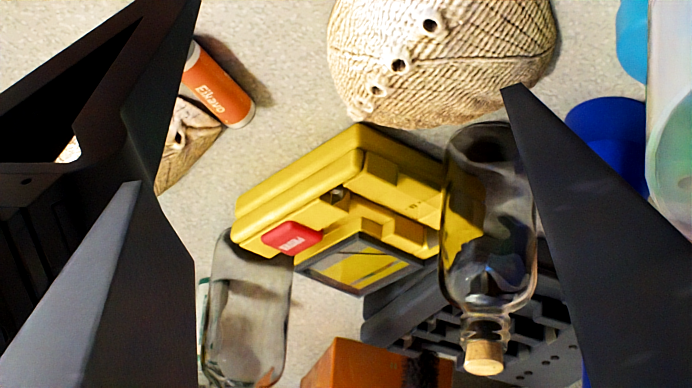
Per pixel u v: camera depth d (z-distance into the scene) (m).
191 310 0.109
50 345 0.093
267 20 0.560
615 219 0.086
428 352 0.783
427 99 0.550
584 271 0.083
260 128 0.627
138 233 0.102
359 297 0.698
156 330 0.102
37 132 0.311
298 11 0.553
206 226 0.707
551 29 0.544
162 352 0.103
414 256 0.664
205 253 0.732
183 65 0.318
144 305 0.101
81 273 0.098
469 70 0.537
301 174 0.636
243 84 0.599
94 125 0.287
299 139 0.632
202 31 0.569
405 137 0.624
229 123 0.597
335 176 0.612
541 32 0.541
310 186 0.625
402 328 0.723
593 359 0.078
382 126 0.618
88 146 0.281
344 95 0.567
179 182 0.673
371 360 0.804
